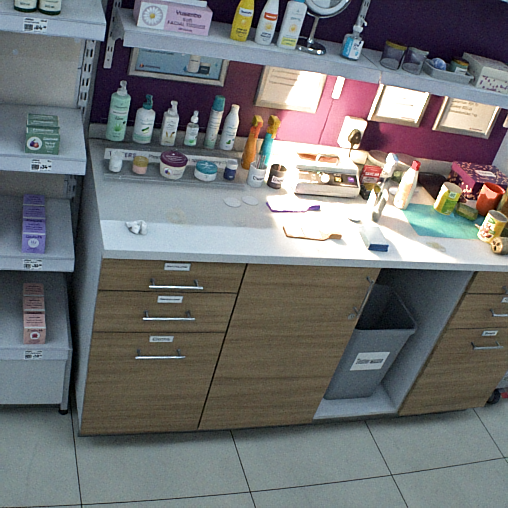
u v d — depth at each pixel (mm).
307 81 2310
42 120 1802
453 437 2736
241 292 1956
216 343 2060
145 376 2064
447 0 2256
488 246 2295
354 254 2009
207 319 1985
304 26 2180
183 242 1828
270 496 2268
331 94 2375
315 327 2144
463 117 2599
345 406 2573
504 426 2870
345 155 2380
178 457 2310
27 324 2051
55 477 2101
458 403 2707
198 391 2179
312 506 2274
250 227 1984
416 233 2229
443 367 2503
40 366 2131
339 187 2263
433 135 2620
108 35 2003
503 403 3004
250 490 2269
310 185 2223
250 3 1878
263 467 2369
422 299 2494
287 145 2319
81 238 2236
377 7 2205
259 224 2011
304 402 2382
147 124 2084
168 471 2248
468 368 2562
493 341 2498
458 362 2513
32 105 2010
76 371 2279
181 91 2206
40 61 1937
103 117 2183
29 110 1977
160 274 1828
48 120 1814
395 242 2138
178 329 1977
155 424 2226
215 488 2239
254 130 2235
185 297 1906
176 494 2177
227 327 2041
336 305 2107
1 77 1929
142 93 2170
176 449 2337
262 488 2289
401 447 2618
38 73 1958
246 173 2270
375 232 2107
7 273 2332
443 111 2543
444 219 2376
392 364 2668
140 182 2039
